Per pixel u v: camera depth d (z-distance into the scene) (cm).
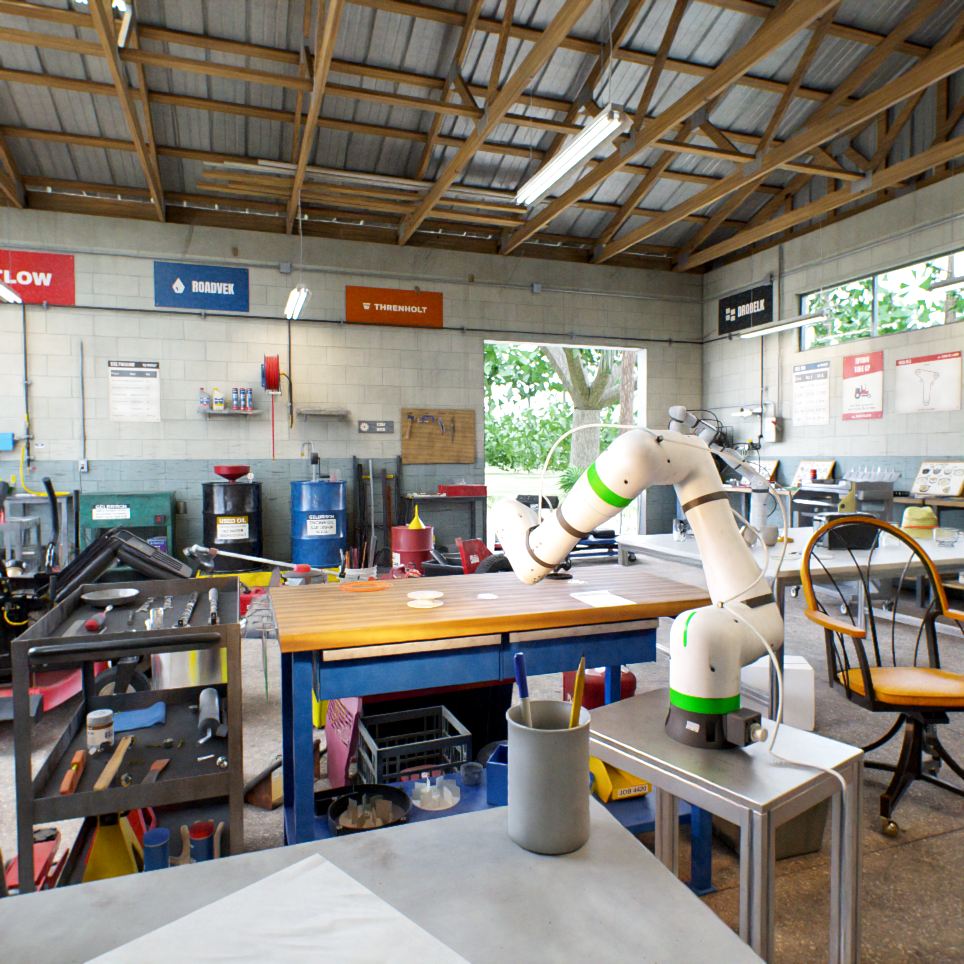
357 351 765.2
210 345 715.3
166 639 147.9
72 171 657.6
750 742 131.1
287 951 47.7
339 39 554.8
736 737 131.4
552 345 855.9
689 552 339.6
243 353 726.2
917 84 449.1
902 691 222.6
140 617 187.7
